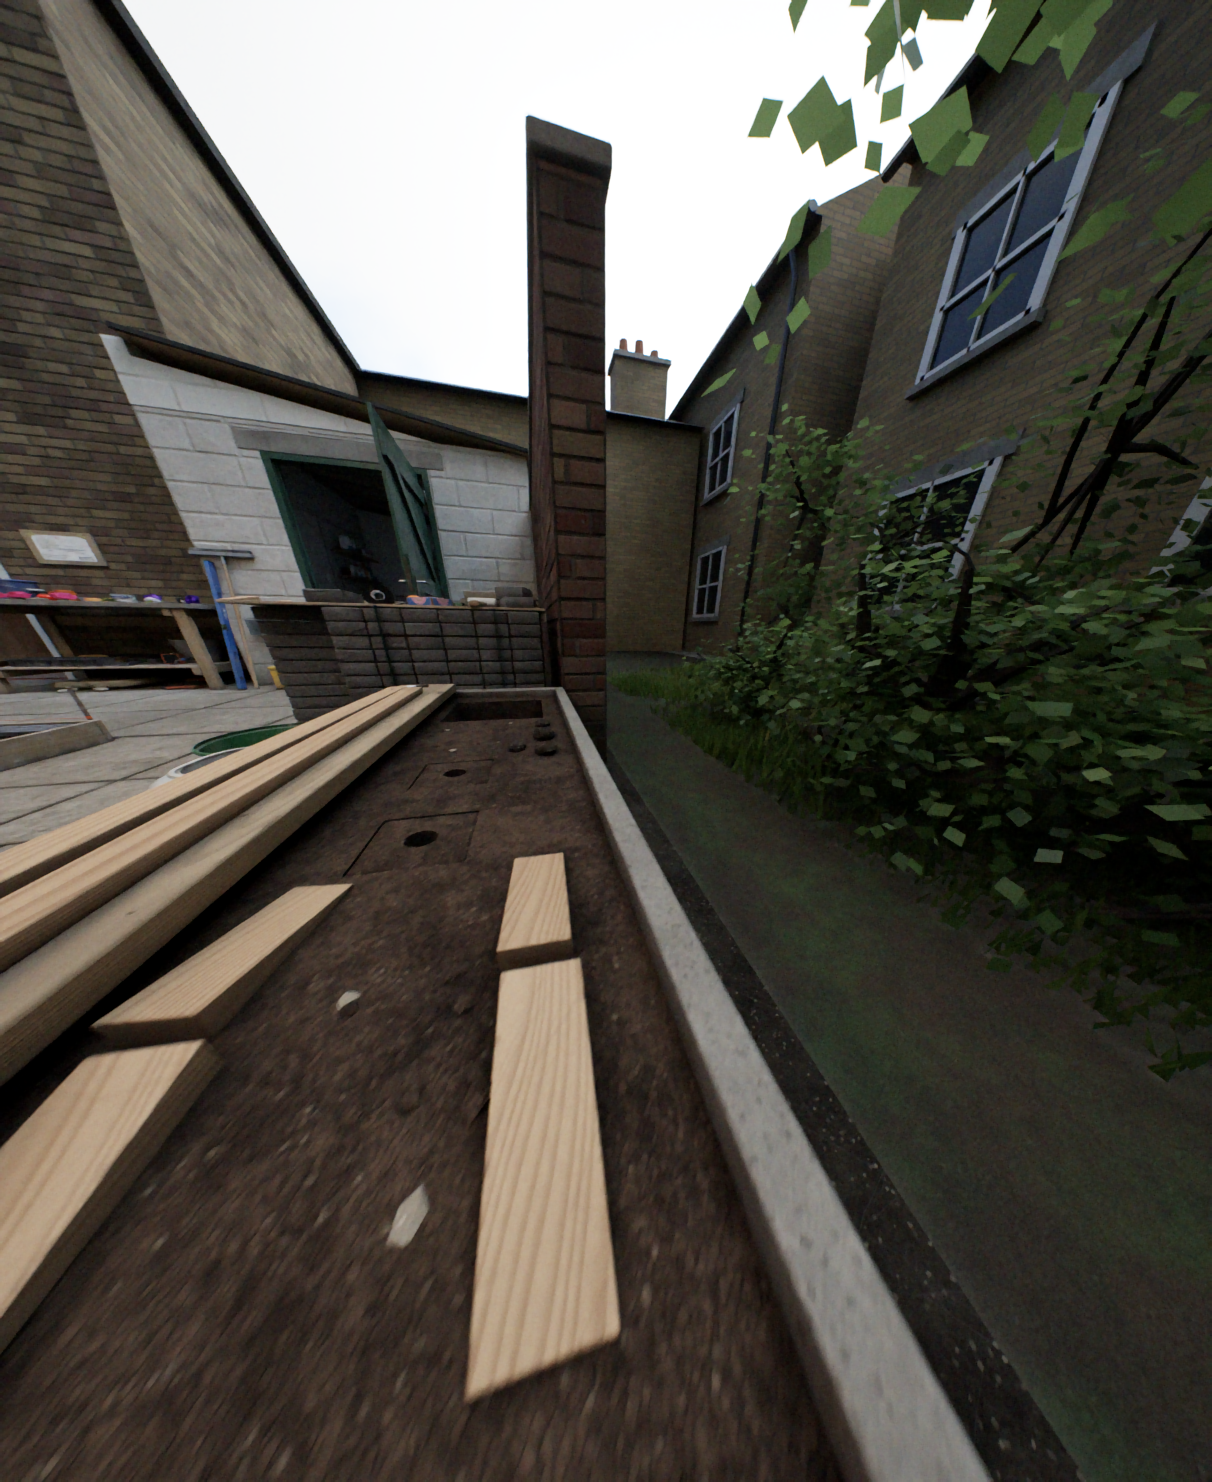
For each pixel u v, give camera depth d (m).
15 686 2.733
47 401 2.330
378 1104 0.164
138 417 2.206
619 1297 0.116
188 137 2.661
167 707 2.137
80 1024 0.192
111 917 0.205
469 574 2.980
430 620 1.078
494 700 1.047
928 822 0.987
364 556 4.400
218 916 0.264
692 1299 0.116
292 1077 0.171
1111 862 0.786
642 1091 0.169
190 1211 0.132
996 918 0.626
